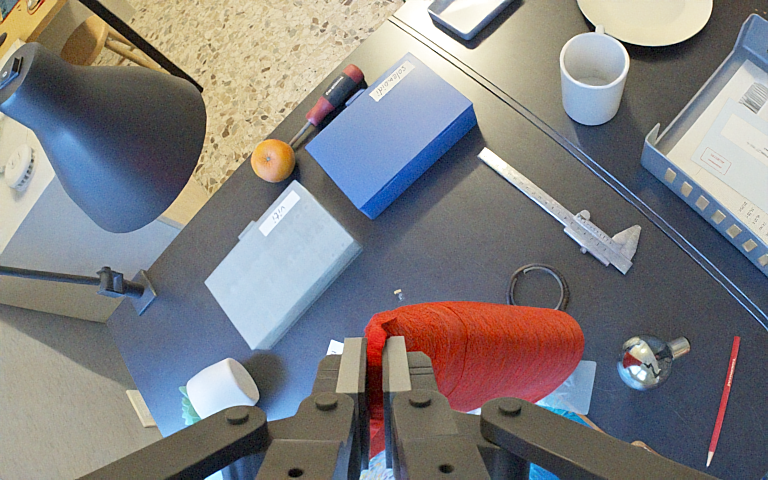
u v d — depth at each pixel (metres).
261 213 0.702
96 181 0.341
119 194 0.353
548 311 0.449
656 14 0.578
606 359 0.505
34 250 0.948
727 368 0.457
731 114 0.516
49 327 1.075
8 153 0.978
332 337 0.616
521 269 0.551
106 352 1.205
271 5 1.932
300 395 0.609
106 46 1.628
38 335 1.019
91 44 1.589
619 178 0.550
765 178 0.485
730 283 0.478
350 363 0.123
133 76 0.351
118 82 0.337
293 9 1.879
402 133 0.602
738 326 0.463
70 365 1.046
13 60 0.273
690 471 0.069
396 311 0.168
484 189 0.602
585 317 0.524
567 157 0.578
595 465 0.074
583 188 0.562
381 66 0.702
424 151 0.593
